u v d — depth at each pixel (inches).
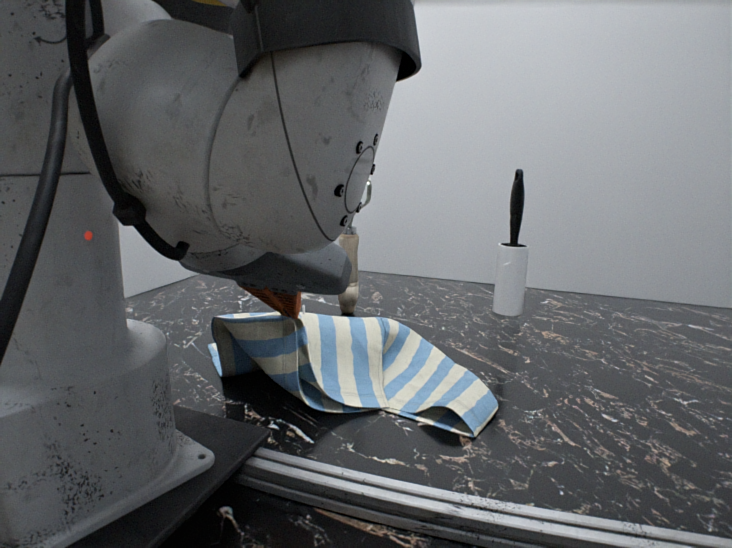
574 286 32.62
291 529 10.31
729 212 28.37
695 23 26.77
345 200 6.80
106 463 8.63
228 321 15.80
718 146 27.82
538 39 30.04
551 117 30.86
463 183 33.67
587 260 31.99
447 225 34.66
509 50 30.79
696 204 28.96
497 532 9.82
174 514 9.12
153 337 10.88
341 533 10.27
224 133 5.95
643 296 31.22
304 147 5.89
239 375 18.25
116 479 8.85
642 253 30.70
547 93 30.61
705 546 8.74
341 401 15.68
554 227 32.28
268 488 11.43
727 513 10.63
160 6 10.39
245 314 17.11
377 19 5.45
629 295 31.51
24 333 8.14
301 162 5.97
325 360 16.81
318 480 10.93
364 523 10.62
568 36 29.40
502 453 13.56
